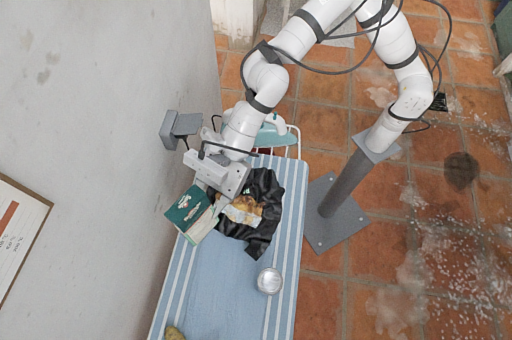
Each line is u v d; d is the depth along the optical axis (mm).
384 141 1028
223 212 865
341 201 1558
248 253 847
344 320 1574
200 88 1116
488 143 2117
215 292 807
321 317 1577
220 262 843
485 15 2778
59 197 449
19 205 366
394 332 1553
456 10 2801
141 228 778
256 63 577
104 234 597
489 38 2634
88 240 544
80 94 458
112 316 693
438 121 2196
